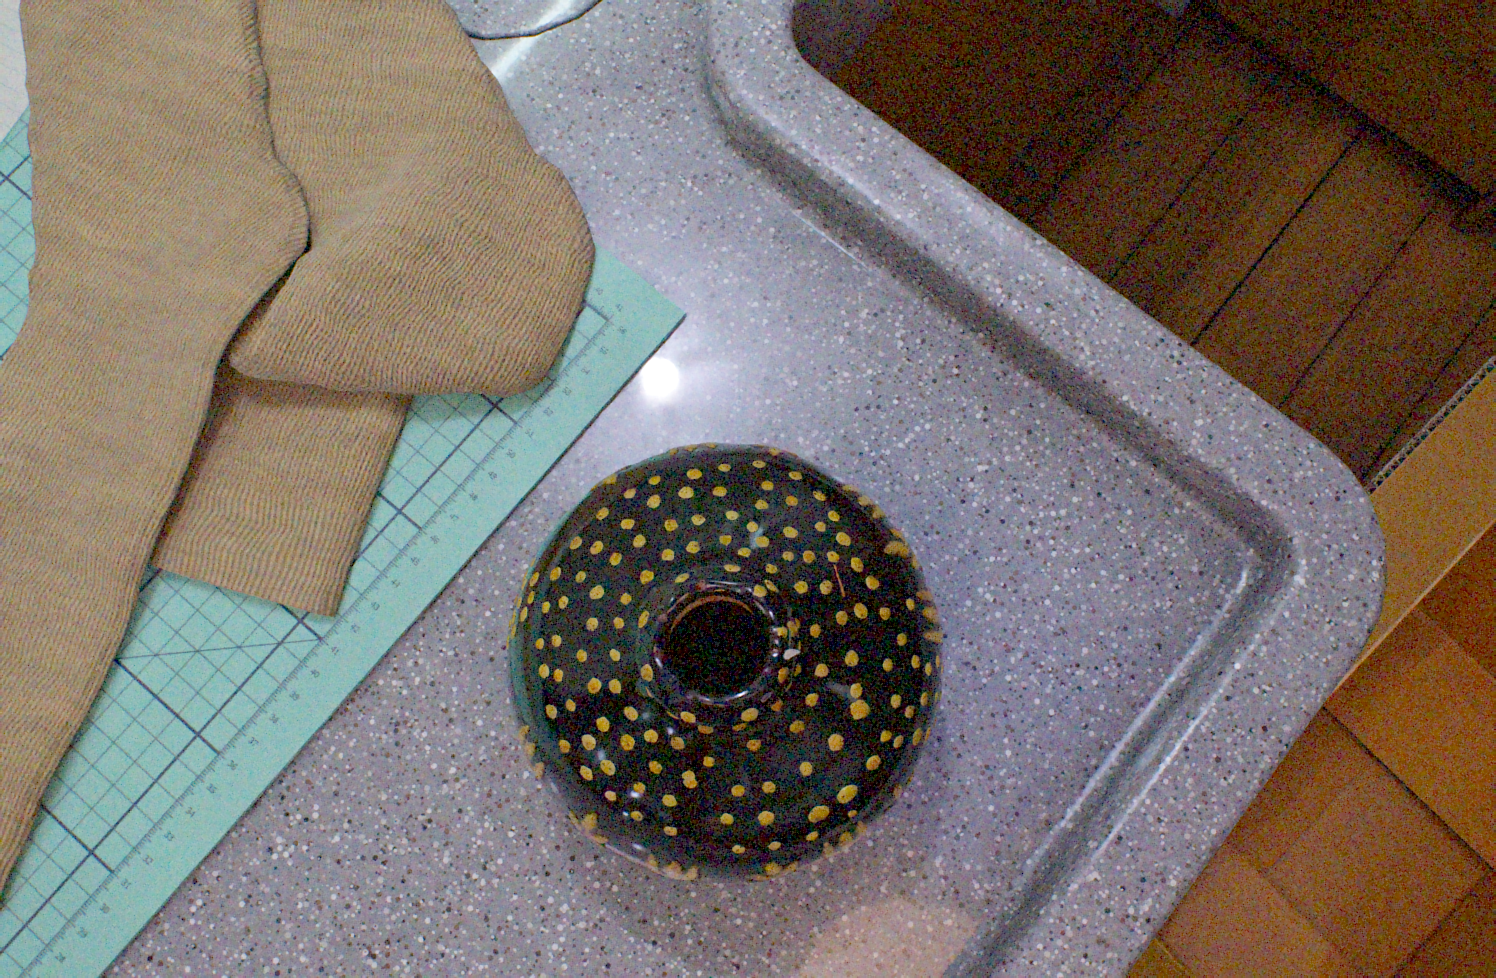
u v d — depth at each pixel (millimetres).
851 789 334
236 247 440
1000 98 990
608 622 328
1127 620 435
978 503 444
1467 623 1284
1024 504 444
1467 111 1298
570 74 480
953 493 445
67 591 426
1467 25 1214
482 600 437
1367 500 415
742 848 333
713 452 360
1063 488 445
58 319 448
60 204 455
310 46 469
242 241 441
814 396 453
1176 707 418
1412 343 1421
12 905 413
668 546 333
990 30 808
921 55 710
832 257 464
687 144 474
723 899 416
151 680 429
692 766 321
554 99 478
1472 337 1423
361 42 472
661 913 415
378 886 417
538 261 450
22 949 410
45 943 411
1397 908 1284
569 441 446
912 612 346
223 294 428
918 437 449
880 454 448
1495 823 1284
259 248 440
